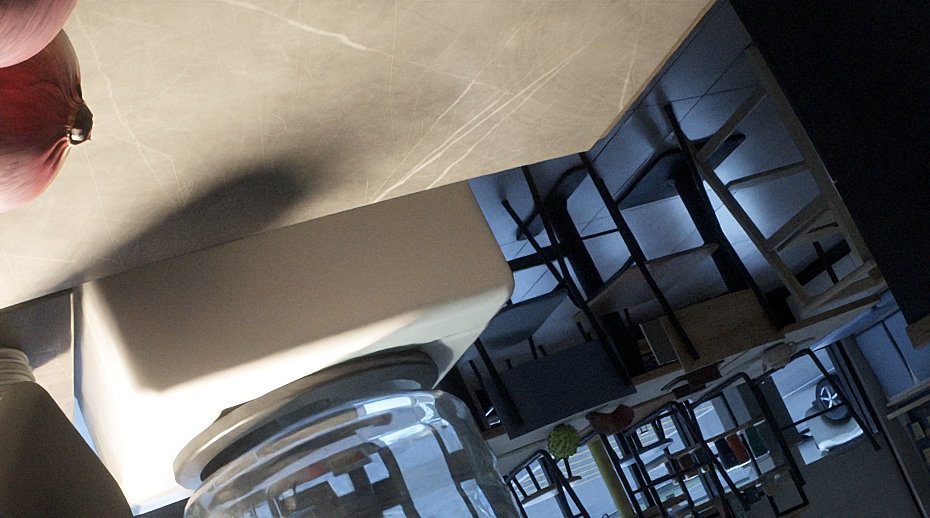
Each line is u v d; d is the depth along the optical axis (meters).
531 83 0.618
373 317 0.775
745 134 3.632
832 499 6.391
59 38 0.354
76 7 0.394
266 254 0.764
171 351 0.727
